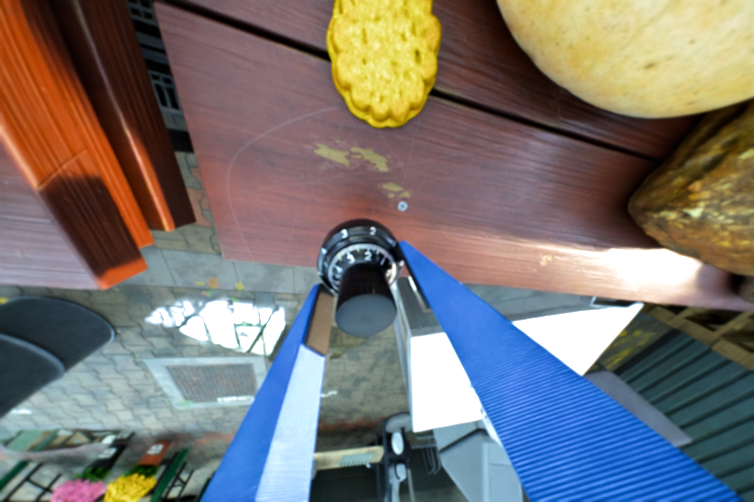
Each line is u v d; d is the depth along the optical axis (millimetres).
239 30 81
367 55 79
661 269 194
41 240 76
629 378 2172
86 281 87
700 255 137
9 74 60
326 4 80
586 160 127
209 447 1990
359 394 1858
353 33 76
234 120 95
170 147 113
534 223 148
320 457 1889
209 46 82
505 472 939
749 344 1198
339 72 82
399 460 2518
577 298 344
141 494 1552
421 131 107
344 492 2366
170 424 1675
